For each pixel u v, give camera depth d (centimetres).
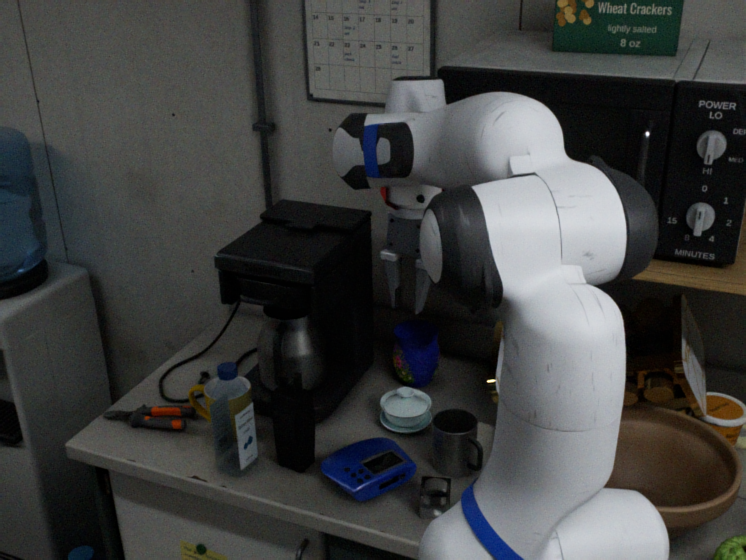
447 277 76.1
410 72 173.1
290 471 158.3
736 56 133.3
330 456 157.3
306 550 160.2
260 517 161.6
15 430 221.0
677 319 146.0
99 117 211.0
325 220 172.0
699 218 121.6
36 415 219.2
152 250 221.8
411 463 153.6
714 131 118.9
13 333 207.6
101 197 221.5
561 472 76.4
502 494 80.5
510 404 76.7
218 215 208.5
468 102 87.5
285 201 182.4
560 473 76.5
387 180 113.2
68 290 222.8
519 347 74.3
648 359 146.6
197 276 219.2
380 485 152.8
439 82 119.0
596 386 72.7
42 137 221.1
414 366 177.8
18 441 219.0
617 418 76.3
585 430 74.5
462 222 74.5
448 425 159.6
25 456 220.9
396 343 179.8
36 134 221.5
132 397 181.9
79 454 167.0
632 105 122.4
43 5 204.0
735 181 121.0
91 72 206.3
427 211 78.7
